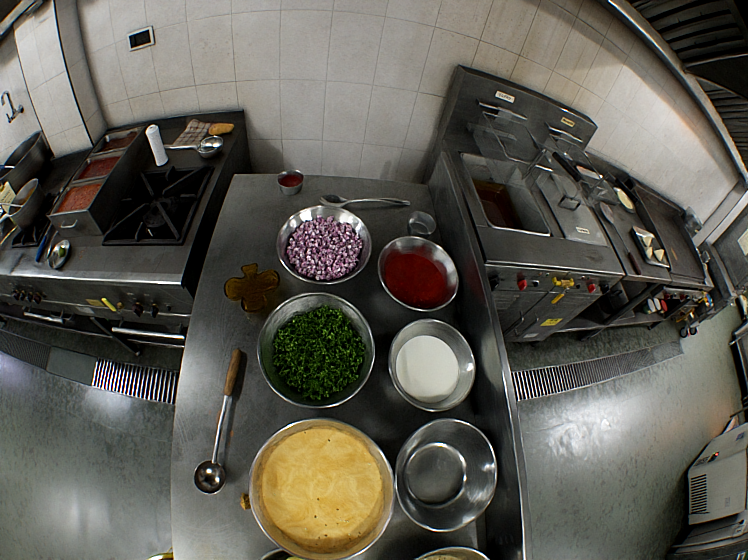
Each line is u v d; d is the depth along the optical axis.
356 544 0.395
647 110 0.992
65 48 0.459
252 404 0.563
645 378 1.726
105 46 0.633
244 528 0.425
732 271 1.543
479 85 0.973
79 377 1.110
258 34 0.840
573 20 0.731
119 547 0.711
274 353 0.598
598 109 1.080
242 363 0.603
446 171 0.842
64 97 0.626
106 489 0.862
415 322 0.660
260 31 0.831
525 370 1.633
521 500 0.404
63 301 0.765
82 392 1.075
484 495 0.472
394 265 0.779
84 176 0.741
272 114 1.158
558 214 1.055
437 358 0.666
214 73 0.938
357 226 0.790
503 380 0.527
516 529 0.390
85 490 0.800
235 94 1.043
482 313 0.629
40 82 0.484
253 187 0.877
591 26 0.725
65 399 1.009
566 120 1.059
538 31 0.820
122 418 1.094
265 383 0.591
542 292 1.055
